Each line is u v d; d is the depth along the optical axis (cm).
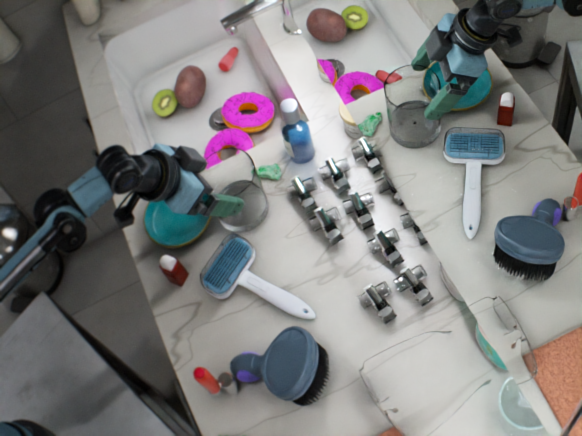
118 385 118.6
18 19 138.2
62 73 156.8
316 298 109.2
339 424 99.6
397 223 115.7
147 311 198.2
